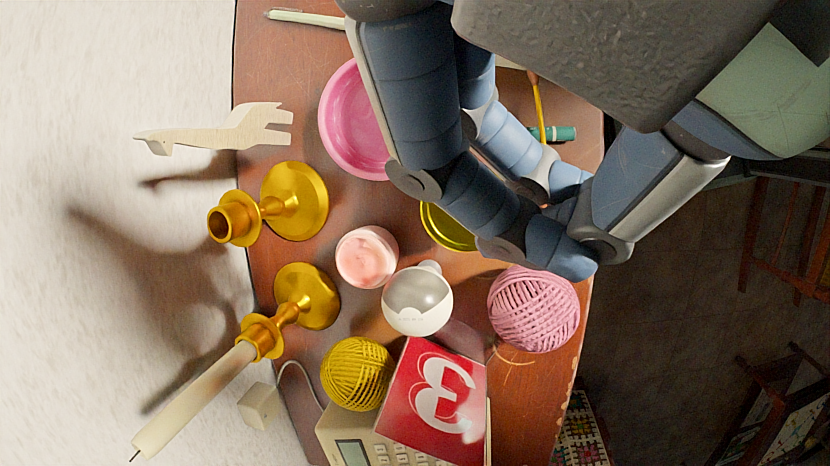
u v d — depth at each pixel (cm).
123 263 20.3
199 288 29.9
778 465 65.1
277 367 40.7
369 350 31.8
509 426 37.3
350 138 31.0
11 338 8.5
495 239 8.9
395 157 7.6
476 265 33.0
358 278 31.1
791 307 92.9
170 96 24.7
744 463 73.4
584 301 32.1
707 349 104.5
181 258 27.6
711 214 93.6
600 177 7.0
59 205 13.9
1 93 7.5
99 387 15.5
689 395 110.4
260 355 25.0
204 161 30.8
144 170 22.6
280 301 36.3
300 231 33.8
